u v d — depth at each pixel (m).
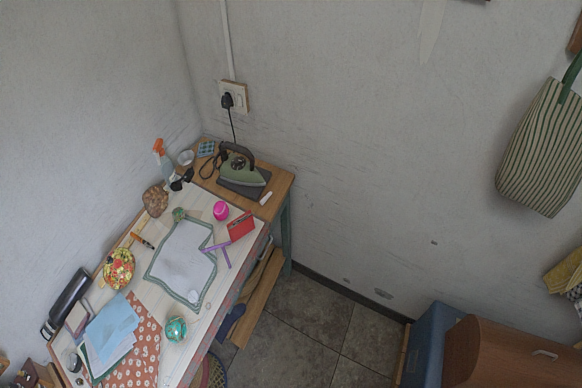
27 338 0.571
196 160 1.197
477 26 0.484
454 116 0.647
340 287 1.550
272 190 1.072
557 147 0.438
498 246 0.793
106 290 0.780
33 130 0.523
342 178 1.026
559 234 0.610
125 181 0.919
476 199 0.749
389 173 0.892
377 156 0.877
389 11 0.585
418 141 0.759
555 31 0.372
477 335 0.666
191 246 0.901
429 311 1.041
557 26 0.363
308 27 0.725
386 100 0.739
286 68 0.853
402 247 1.078
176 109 1.094
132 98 0.853
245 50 0.887
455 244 0.907
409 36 0.595
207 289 0.801
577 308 0.570
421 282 1.150
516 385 0.564
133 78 0.831
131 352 0.661
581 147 0.397
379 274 1.285
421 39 0.582
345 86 0.784
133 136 0.905
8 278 0.500
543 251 0.681
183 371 0.645
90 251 0.812
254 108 1.041
